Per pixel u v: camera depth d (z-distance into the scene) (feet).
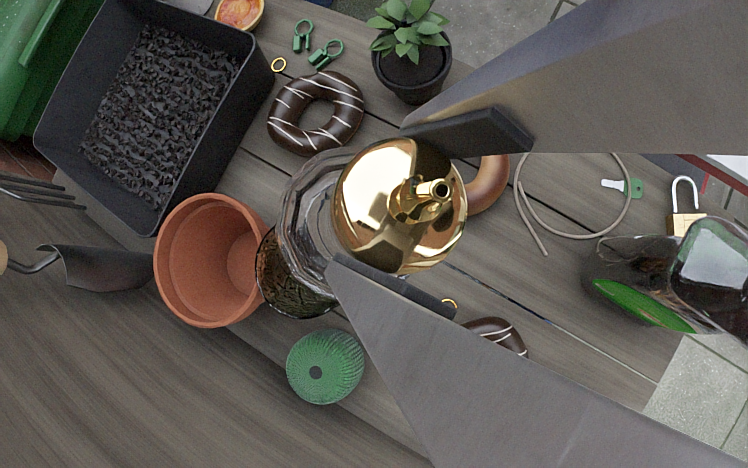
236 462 0.897
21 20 1.662
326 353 1.320
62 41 1.935
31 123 2.060
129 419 0.813
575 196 1.441
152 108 1.757
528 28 4.291
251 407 1.177
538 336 1.425
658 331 1.342
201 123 1.706
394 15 1.172
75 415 0.712
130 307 1.298
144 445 0.768
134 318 1.249
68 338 0.926
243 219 1.488
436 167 0.263
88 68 1.700
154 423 0.854
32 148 2.554
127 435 0.762
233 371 1.326
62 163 1.604
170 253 1.372
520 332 1.438
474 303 1.477
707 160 1.549
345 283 0.233
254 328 1.619
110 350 1.006
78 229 1.602
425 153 0.262
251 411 1.156
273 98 1.692
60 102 1.654
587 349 1.387
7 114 1.816
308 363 1.326
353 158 0.260
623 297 1.151
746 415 3.469
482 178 1.406
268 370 1.485
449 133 0.242
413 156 0.260
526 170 1.482
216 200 1.333
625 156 1.416
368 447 1.318
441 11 4.490
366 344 0.172
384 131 1.592
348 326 1.552
